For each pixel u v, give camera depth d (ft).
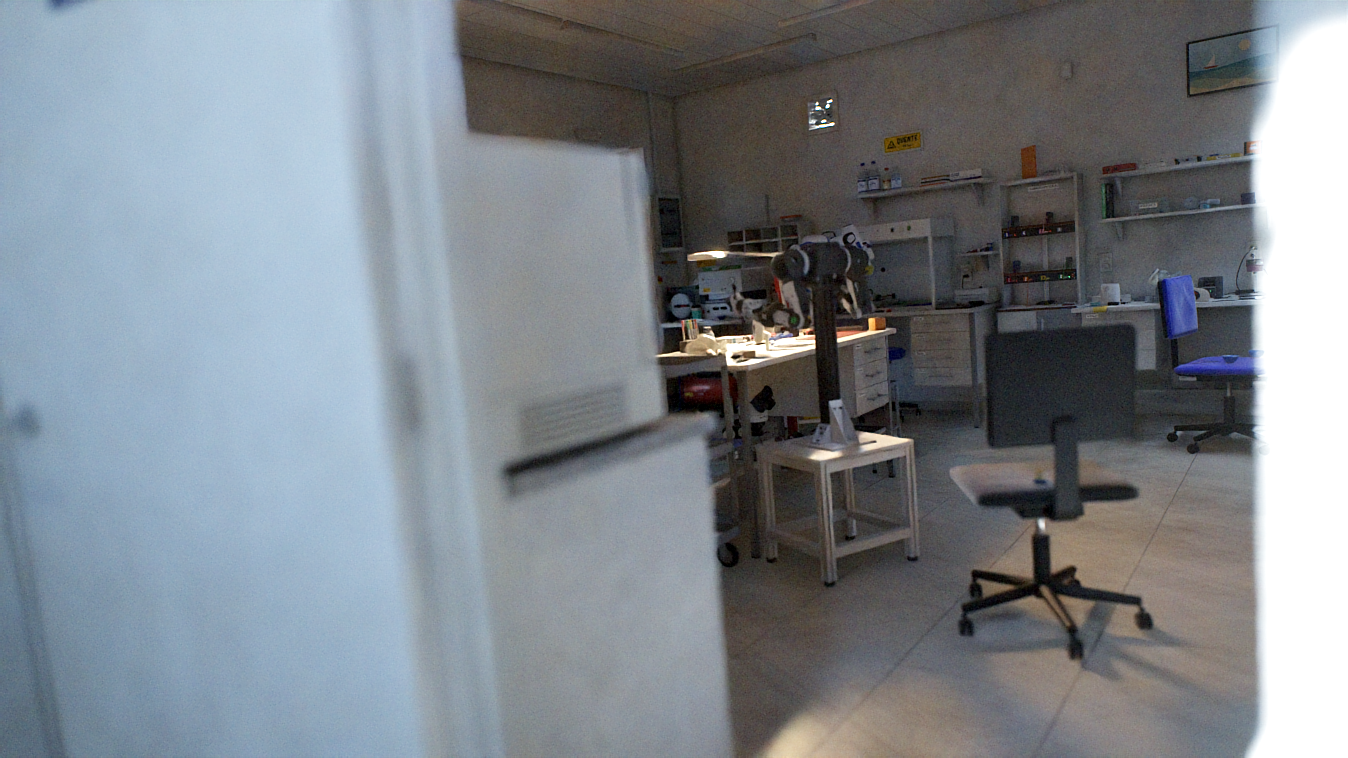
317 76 2.945
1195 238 18.028
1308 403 1.581
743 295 22.944
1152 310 17.062
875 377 14.729
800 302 10.329
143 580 3.891
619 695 4.529
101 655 4.155
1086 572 10.126
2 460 4.984
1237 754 6.344
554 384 4.193
